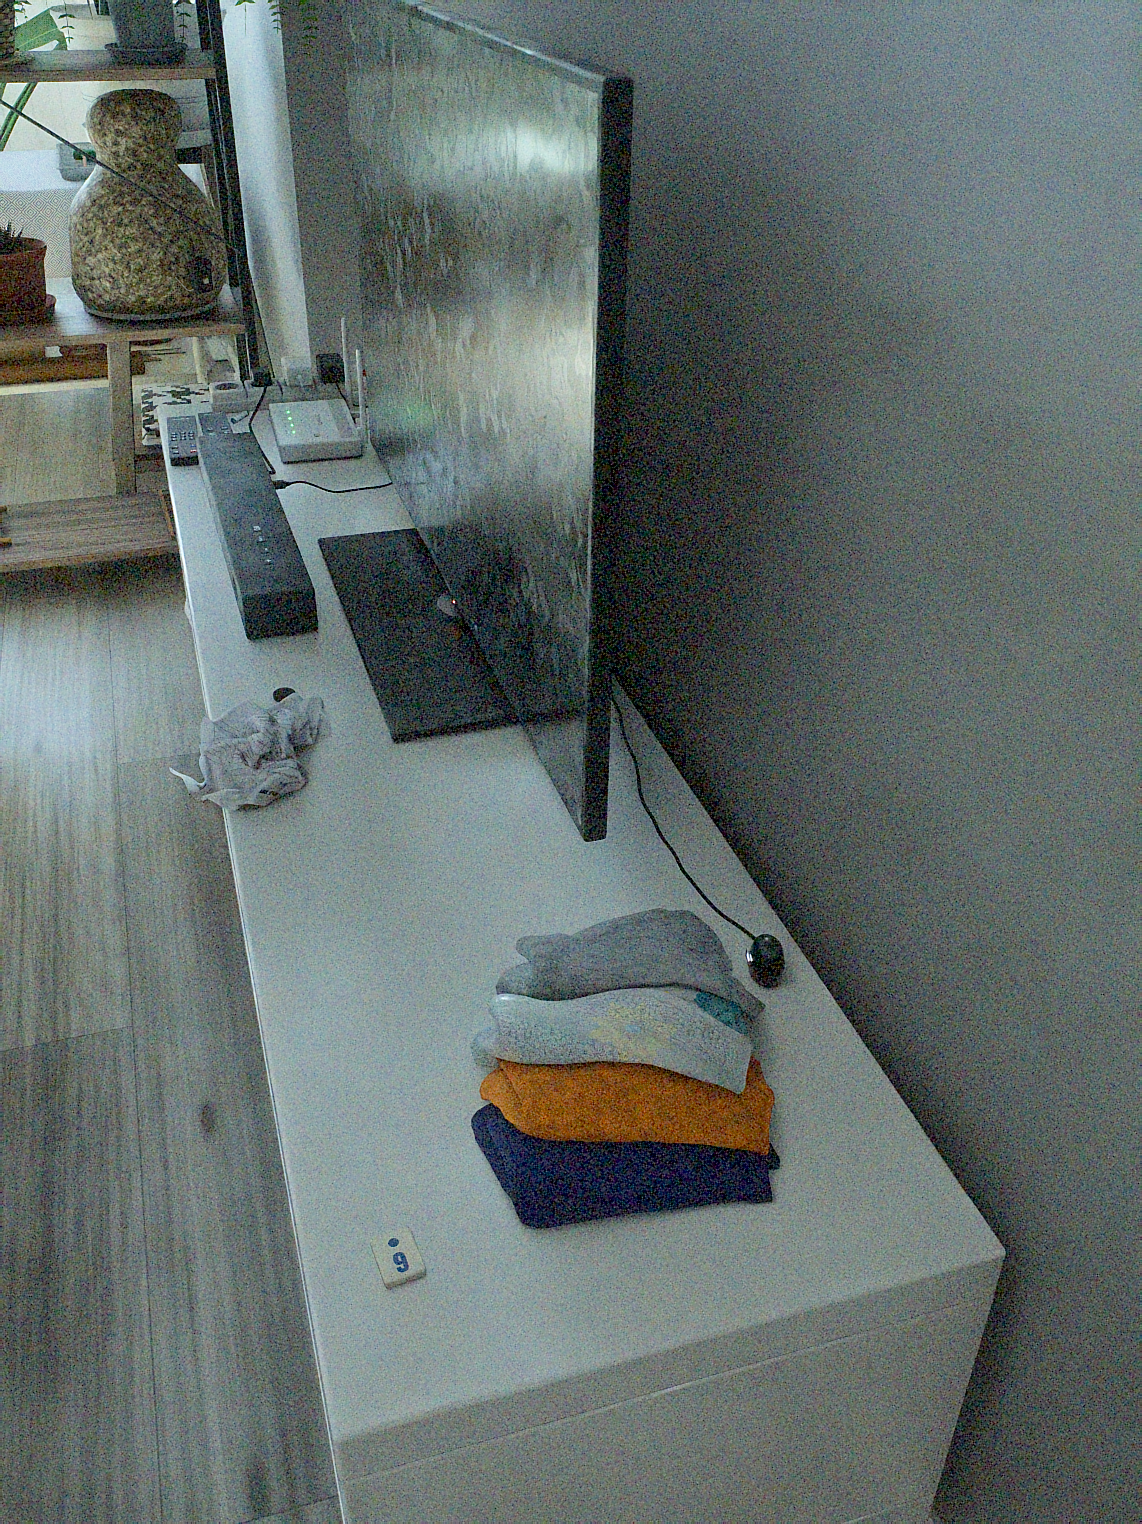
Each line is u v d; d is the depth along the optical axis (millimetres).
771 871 1274
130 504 2925
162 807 2111
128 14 2314
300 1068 1032
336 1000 1095
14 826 2063
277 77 2611
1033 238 769
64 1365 1322
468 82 1196
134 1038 1693
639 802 1336
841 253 977
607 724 1148
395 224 1608
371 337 1895
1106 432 734
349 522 1902
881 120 900
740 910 1198
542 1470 872
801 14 980
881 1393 952
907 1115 1002
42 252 2520
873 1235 913
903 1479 1033
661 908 1169
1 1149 1543
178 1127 1574
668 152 1251
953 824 948
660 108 1253
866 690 1040
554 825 1302
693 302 1248
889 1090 1022
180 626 2617
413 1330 848
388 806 1324
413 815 1312
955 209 836
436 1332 847
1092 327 733
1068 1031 853
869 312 952
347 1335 844
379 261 1746
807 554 1102
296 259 2757
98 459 3351
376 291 1801
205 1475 1233
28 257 2492
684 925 1137
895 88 879
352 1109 998
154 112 2410
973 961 950
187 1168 1525
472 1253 896
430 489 1648
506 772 1377
